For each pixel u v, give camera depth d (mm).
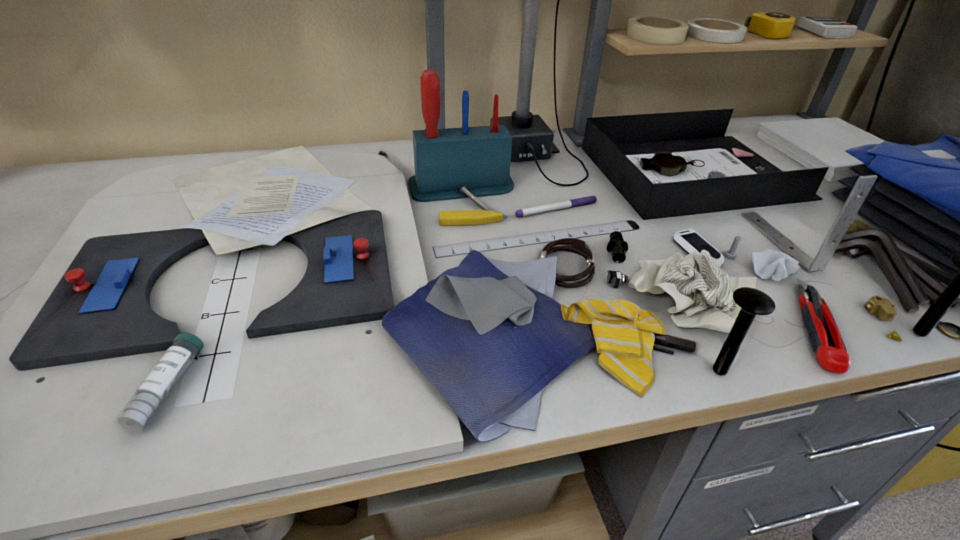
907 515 1331
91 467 414
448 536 1039
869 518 1321
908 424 883
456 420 463
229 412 460
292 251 654
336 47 873
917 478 1246
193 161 836
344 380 494
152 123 875
